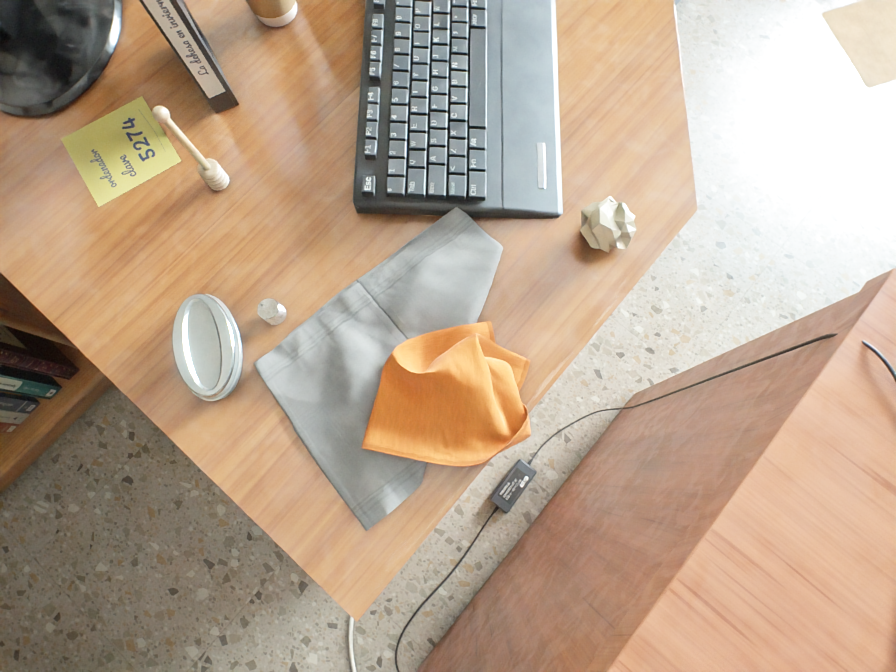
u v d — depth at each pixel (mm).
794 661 404
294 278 510
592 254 514
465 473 467
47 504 1153
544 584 727
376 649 1084
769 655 405
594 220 478
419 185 501
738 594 415
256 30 576
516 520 1142
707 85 1394
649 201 527
